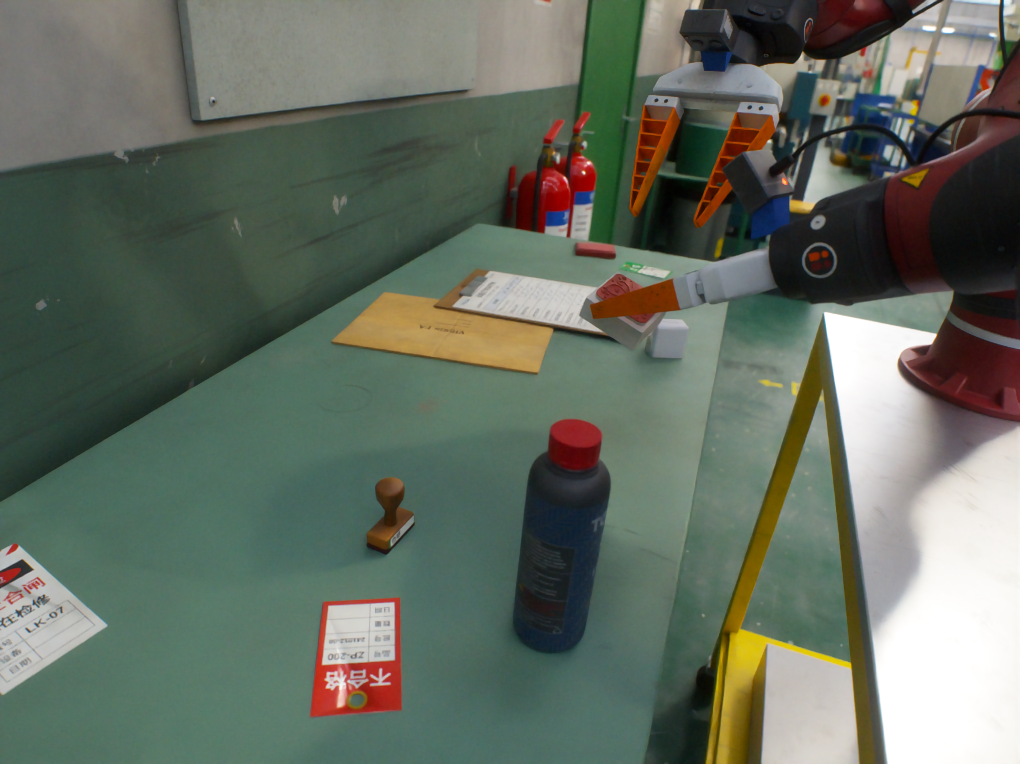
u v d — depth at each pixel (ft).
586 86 7.565
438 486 2.120
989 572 1.756
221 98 2.400
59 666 1.429
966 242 1.208
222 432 2.308
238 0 2.361
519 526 1.973
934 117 19.350
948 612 1.616
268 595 1.666
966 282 1.268
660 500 2.130
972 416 2.570
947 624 1.580
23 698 1.351
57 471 2.044
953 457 2.283
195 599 1.635
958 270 1.251
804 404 3.681
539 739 1.368
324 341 3.023
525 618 1.541
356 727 1.363
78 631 1.512
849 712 3.648
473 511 2.021
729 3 2.087
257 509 1.958
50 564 1.696
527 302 3.565
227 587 1.679
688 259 4.595
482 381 2.778
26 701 1.345
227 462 2.154
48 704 1.345
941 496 2.066
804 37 2.057
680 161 13.332
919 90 22.598
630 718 1.425
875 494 2.055
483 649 1.566
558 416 2.563
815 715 3.622
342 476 2.132
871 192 1.368
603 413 2.606
